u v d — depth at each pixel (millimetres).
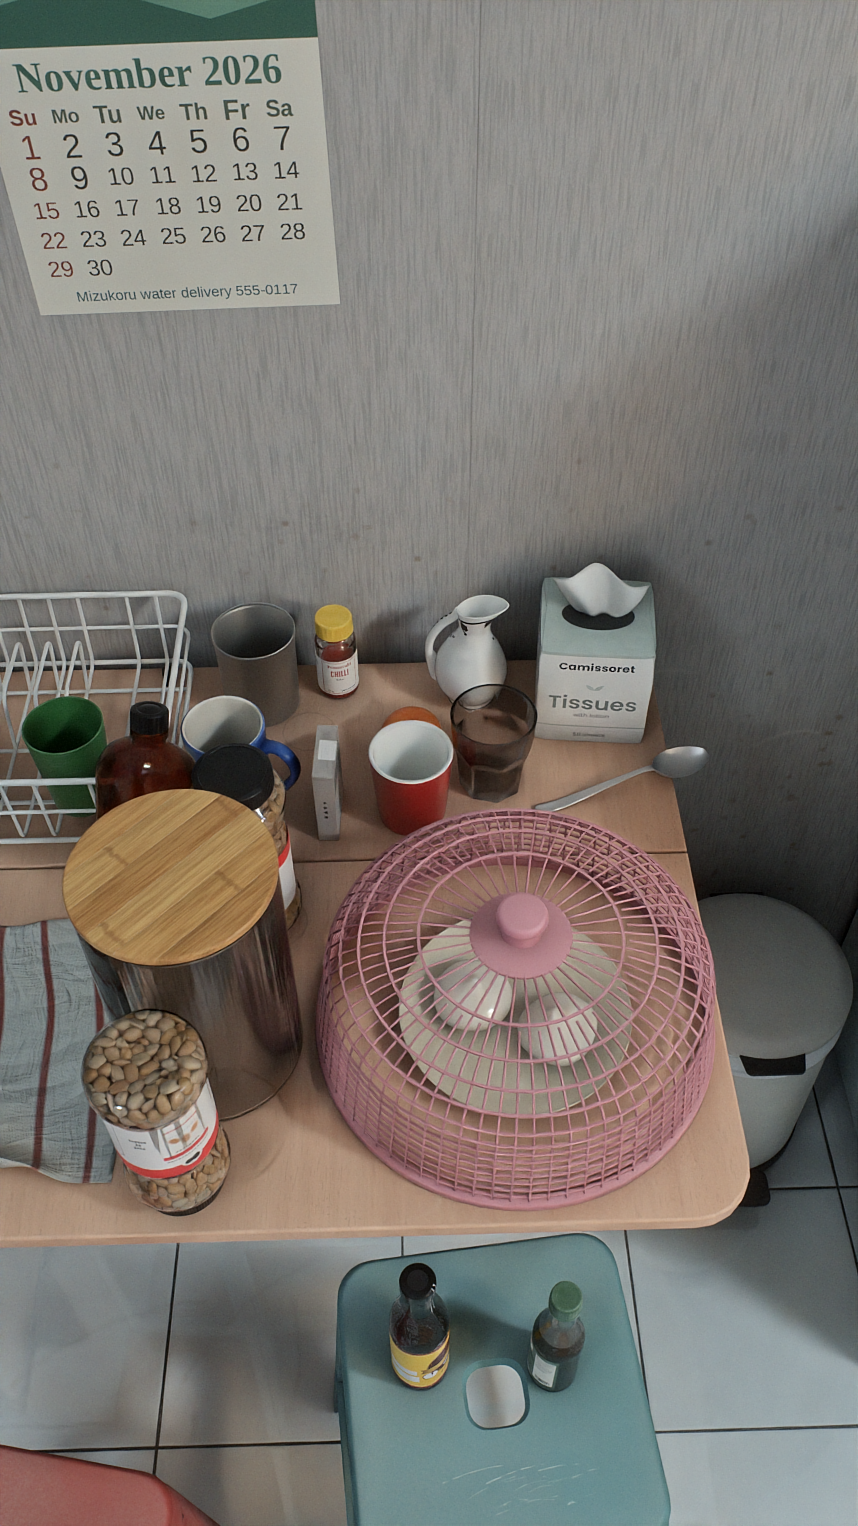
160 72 968
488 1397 1585
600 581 1254
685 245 1081
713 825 1667
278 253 1076
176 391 1171
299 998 1125
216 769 1044
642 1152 1002
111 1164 1023
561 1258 1253
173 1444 1552
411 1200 1004
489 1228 993
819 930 1609
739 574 1351
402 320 1125
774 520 1299
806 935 1596
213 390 1171
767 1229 1724
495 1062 1076
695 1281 1678
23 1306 1661
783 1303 1659
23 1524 1104
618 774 1297
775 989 1536
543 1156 1027
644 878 1142
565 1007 1075
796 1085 1591
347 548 1311
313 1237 997
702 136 1014
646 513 1289
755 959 1562
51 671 1400
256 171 1025
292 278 1092
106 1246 1712
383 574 1338
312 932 1171
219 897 890
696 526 1302
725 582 1359
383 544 1309
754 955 1565
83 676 1395
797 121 1008
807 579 1359
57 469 1230
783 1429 1560
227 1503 1509
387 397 1182
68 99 980
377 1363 1189
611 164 1029
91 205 1041
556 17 947
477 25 950
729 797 1625
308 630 1394
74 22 941
